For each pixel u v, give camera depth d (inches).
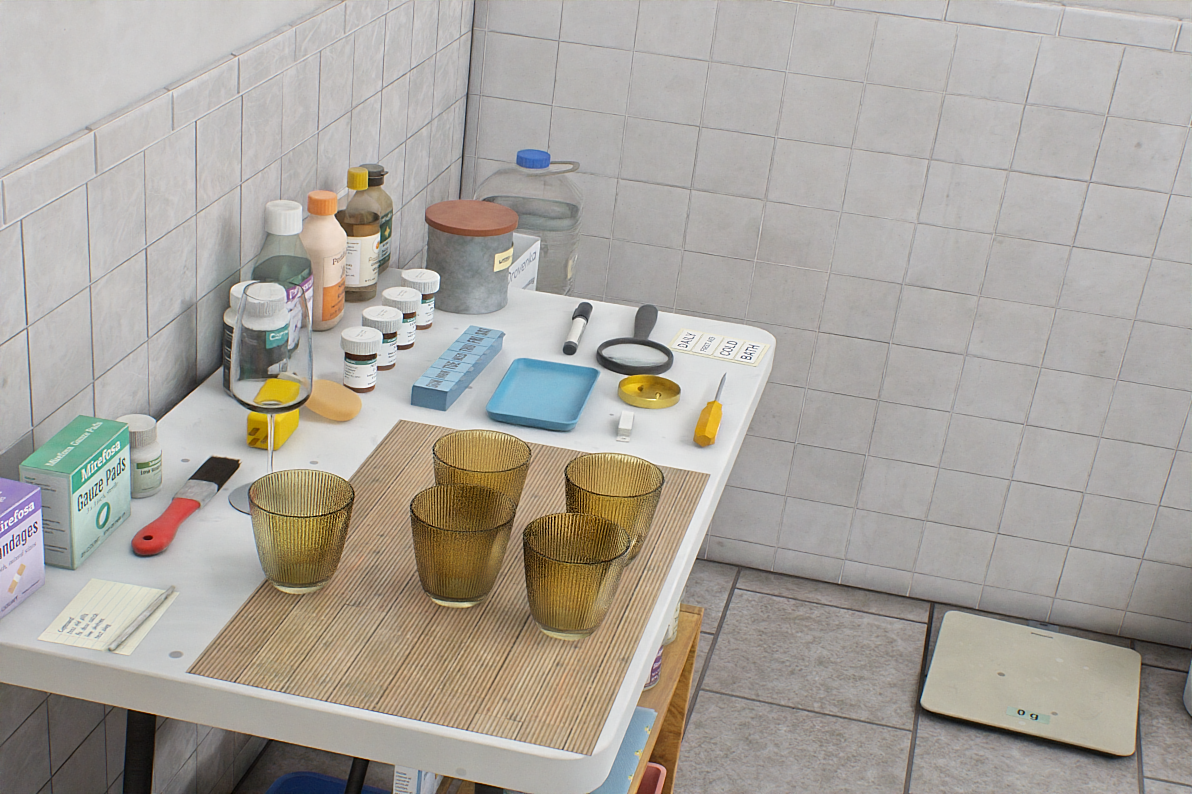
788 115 101.25
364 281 81.31
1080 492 107.93
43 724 66.95
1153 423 104.78
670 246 106.68
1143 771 98.88
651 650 57.77
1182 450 105.23
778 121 101.63
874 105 99.84
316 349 76.67
